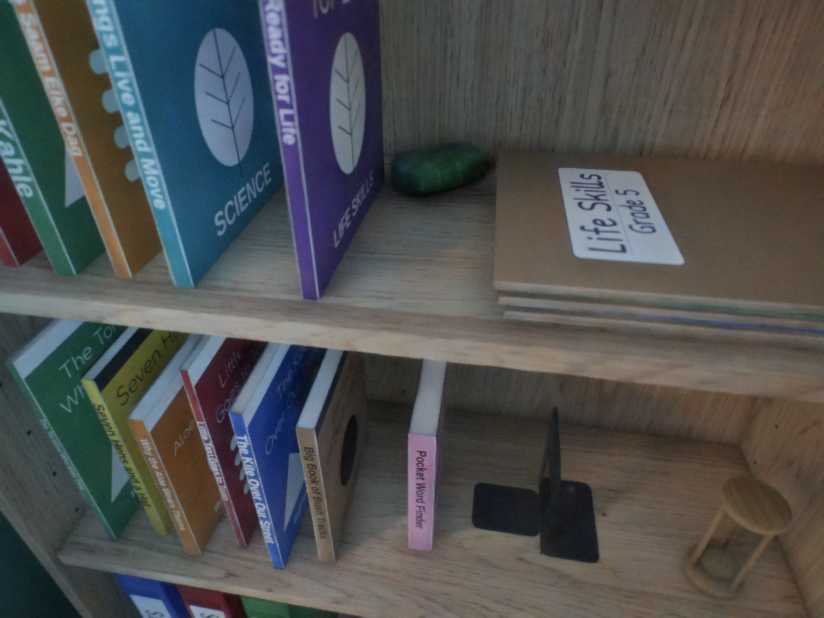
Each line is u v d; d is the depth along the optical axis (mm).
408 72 495
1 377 492
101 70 319
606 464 669
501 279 309
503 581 554
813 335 300
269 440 486
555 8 447
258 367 470
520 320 327
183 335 592
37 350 458
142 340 519
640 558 573
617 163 448
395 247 398
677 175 427
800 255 330
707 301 294
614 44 455
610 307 306
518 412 726
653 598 540
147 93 291
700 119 477
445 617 526
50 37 282
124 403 500
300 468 585
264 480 484
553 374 677
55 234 349
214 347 469
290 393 530
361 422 645
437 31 471
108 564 570
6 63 301
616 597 540
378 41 421
